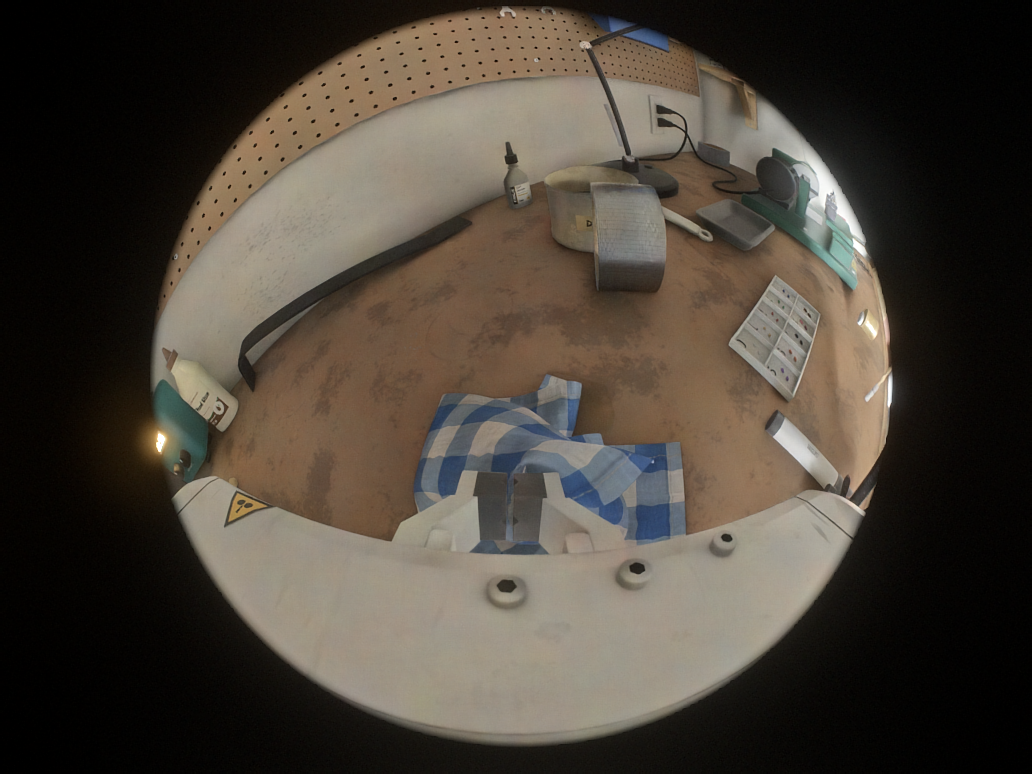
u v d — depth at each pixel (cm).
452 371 23.0
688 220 28.8
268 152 14.7
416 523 6.2
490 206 39.9
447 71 20.2
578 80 30.1
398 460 19.4
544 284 26.9
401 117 24.2
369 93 17.6
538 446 10.3
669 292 23.9
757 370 17.9
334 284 30.6
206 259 17.3
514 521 8.3
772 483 13.2
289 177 20.6
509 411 15.8
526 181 34.9
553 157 41.3
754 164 45.8
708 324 21.3
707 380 18.6
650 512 14.7
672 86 33.9
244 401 27.4
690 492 14.8
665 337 21.3
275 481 19.7
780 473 13.4
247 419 25.3
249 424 24.7
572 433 18.2
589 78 30.2
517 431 12.5
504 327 24.6
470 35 15.8
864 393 12.7
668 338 21.2
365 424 21.6
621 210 17.2
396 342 26.2
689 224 28.4
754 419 16.1
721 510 13.6
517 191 35.4
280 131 13.7
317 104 14.4
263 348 32.2
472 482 8.6
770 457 14.2
